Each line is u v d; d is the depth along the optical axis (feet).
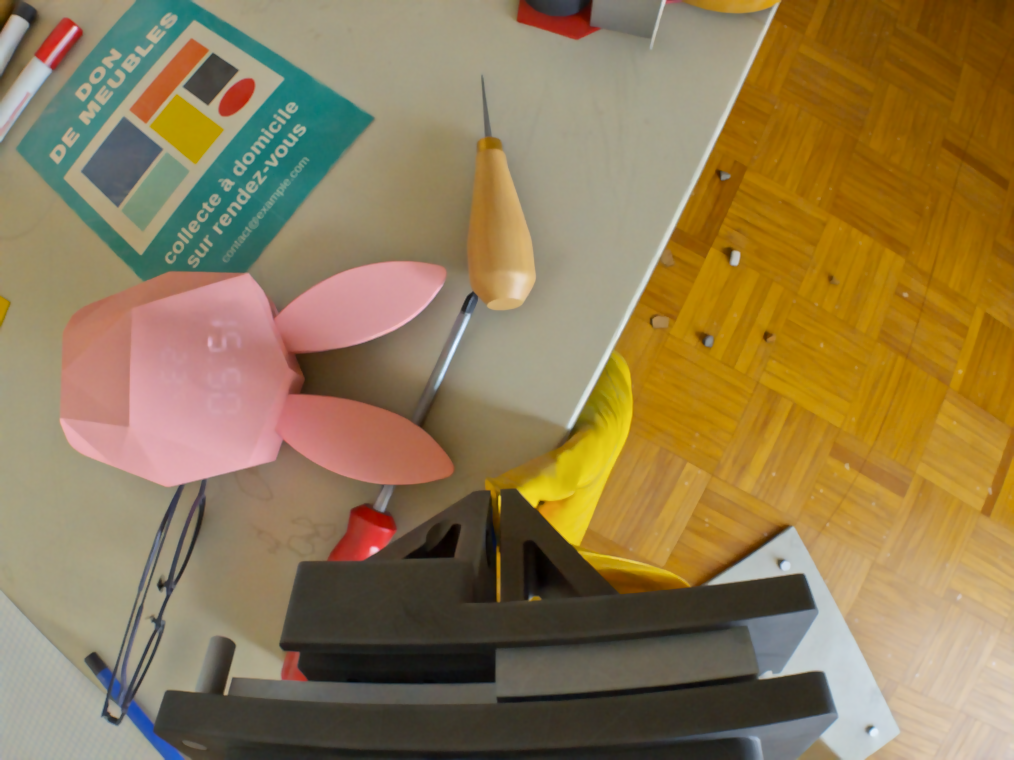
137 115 1.052
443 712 0.262
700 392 3.352
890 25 3.515
